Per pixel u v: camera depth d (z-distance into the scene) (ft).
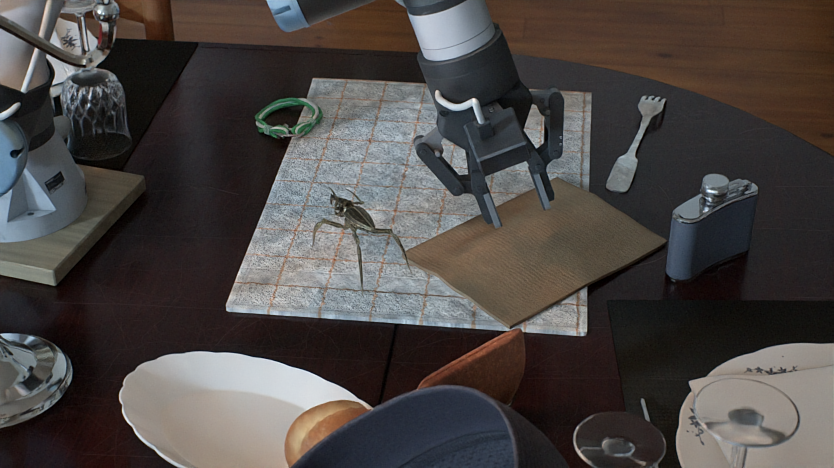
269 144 4.769
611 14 11.629
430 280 4.057
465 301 3.968
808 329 3.859
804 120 10.052
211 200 4.463
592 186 4.526
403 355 3.782
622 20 11.526
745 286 4.048
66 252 4.111
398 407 2.872
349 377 3.703
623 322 3.890
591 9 11.716
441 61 3.633
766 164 4.641
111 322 3.914
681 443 3.352
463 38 3.596
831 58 10.909
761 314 3.919
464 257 4.120
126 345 3.824
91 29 11.422
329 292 4.008
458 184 3.853
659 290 4.033
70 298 4.012
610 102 5.019
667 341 3.816
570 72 5.224
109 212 4.302
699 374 3.695
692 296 4.007
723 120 4.901
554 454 2.734
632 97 5.051
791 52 11.002
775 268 4.125
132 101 5.024
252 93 5.090
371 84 5.117
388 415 2.887
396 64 5.287
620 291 4.030
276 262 4.139
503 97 3.754
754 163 4.647
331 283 4.046
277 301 3.972
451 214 4.360
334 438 2.900
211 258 4.183
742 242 4.142
